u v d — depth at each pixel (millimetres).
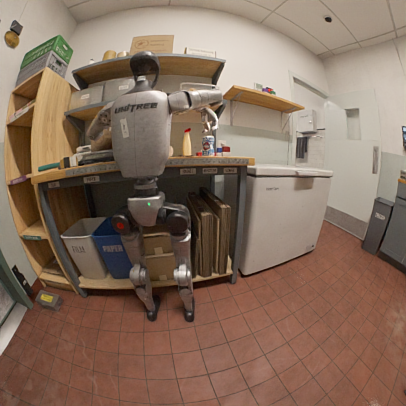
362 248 1077
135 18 633
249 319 683
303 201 970
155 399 190
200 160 641
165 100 386
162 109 387
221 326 653
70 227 737
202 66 894
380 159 899
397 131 570
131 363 368
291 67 1237
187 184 1334
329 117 1587
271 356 427
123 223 499
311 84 1359
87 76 670
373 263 795
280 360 389
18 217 465
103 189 1130
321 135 1902
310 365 287
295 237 1058
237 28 944
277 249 1029
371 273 698
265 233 939
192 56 754
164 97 383
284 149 1515
